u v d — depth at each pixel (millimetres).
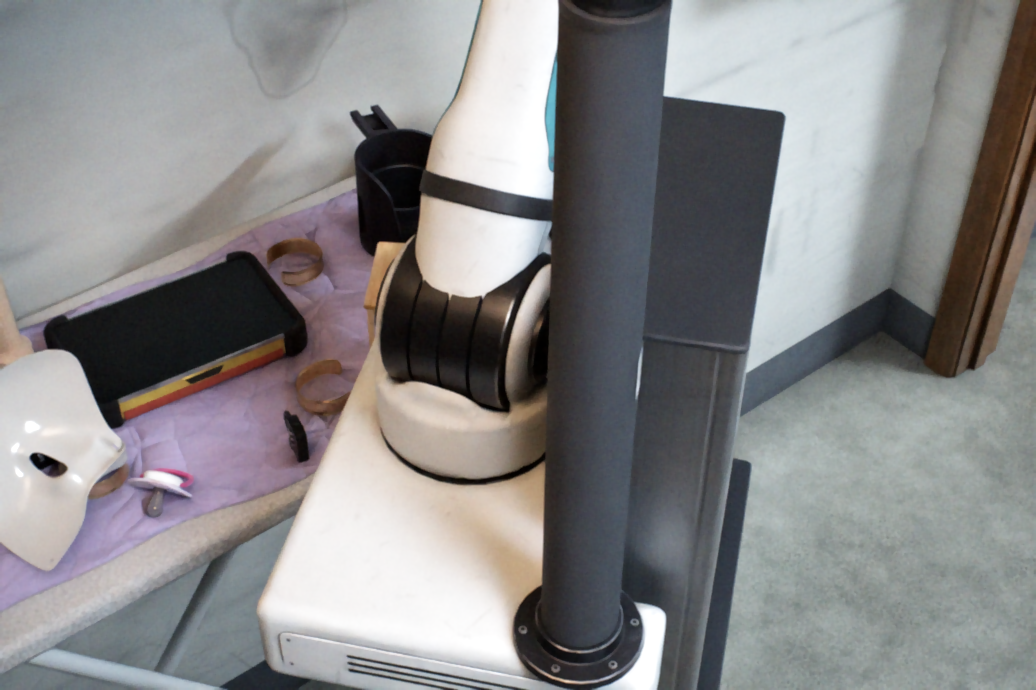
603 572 924
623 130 697
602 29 660
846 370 2760
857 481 2553
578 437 839
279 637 1029
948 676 2258
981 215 2507
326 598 1023
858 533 2466
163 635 1962
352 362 1449
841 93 2306
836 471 2570
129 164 1512
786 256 2472
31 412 1304
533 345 1039
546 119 1015
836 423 2656
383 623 1009
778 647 2293
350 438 1137
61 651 1475
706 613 1054
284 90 1589
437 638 1002
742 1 2018
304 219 1616
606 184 718
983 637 2313
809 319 2647
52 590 1238
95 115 1454
